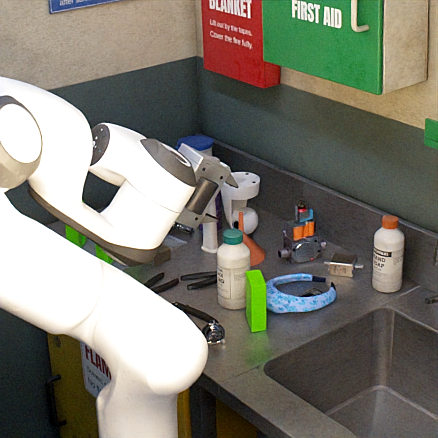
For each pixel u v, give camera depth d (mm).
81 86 2135
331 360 1643
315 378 1627
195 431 1626
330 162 1957
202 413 1599
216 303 1749
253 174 2035
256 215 2020
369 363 1712
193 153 1505
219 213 2043
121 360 1091
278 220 2094
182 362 1064
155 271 1889
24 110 1022
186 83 2307
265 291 1621
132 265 1335
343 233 1927
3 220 1006
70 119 1162
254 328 1637
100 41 2143
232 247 1703
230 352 1580
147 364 1060
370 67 1612
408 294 1729
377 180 1844
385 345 1708
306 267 1868
